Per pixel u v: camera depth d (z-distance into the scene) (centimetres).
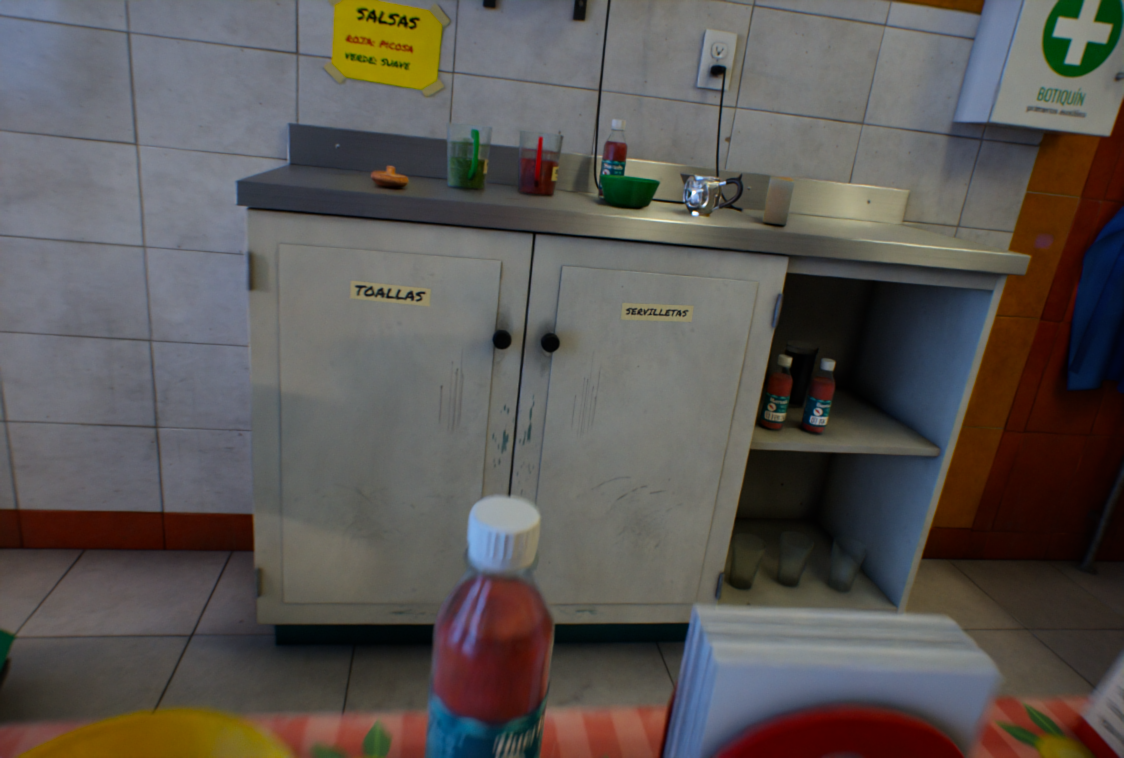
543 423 131.2
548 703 139.6
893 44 158.7
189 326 156.4
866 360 177.4
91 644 141.1
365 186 121.1
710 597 149.5
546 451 132.8
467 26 145.3
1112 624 186.2
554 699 140.7
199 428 164.3
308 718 36.5
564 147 155.7
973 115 159.7
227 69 141.5
